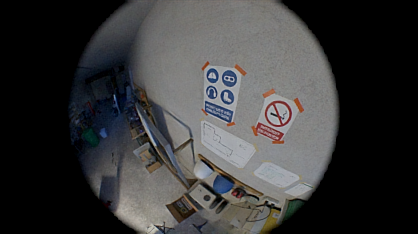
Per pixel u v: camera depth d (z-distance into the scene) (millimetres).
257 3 133
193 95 604
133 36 1105
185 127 890
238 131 468
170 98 865
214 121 568
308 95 176
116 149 2006
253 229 285
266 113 325
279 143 317
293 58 171
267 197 452
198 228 736
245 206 657
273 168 374
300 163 244
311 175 185
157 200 1144
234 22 238
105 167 1359
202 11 279
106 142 2121
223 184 641
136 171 1608
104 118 3408
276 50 201
